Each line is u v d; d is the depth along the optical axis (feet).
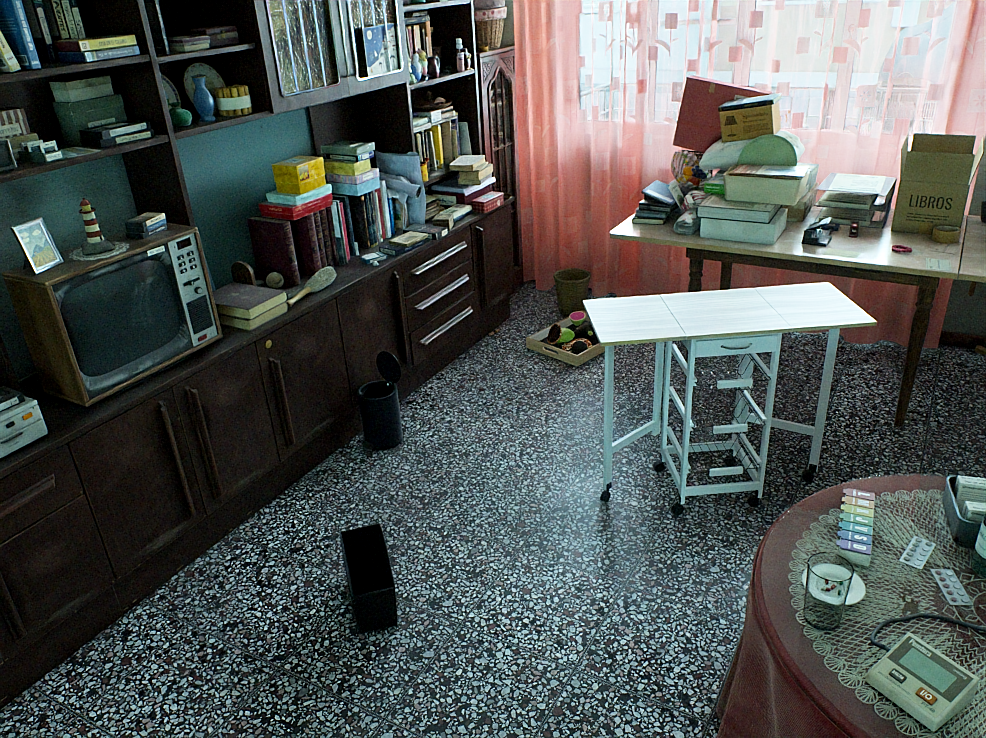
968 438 10.841
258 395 9.661
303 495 10.466
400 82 11.816
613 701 7.326
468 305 13.595
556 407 12.170
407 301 12.036
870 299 12.995
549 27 14.196
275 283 10.587
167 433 8.573
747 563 8.871
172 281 8.433
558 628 8.158
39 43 7.779
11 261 8.257
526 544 9.356
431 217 13.247
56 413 7.901
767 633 4.843
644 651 7.831
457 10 13.194
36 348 7.773
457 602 8.565
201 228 10.271
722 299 9.337
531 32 14.002
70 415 7.849
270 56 9.496
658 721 7.110
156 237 8.245
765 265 11.140
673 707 7.234
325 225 11.040
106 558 8.193
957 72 11.327
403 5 11.943
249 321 9.456
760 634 4.936
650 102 14.541
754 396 12.154
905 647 4.431
